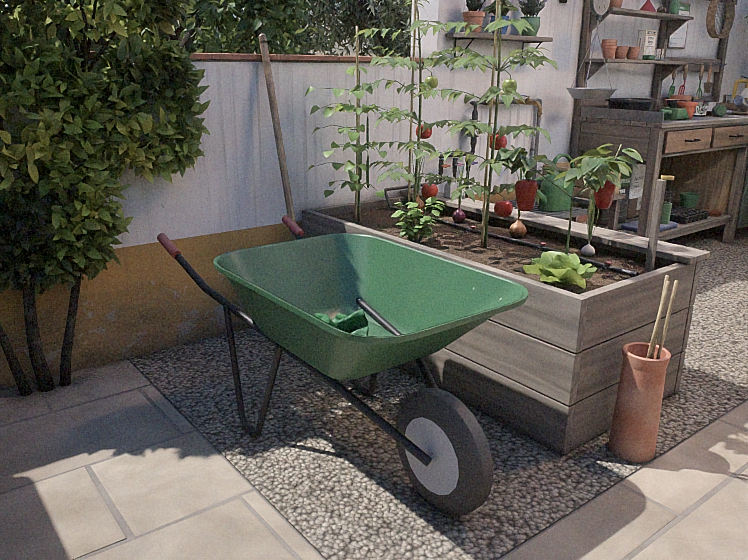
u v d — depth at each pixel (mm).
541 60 2153
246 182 2813
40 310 2426
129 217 2436
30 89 2097
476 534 1687
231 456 2014
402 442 1717
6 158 2080
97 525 1700
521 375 2108
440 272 2027
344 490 1859
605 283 2142
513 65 2222
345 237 2325
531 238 2689
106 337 2607
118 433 2134
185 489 1857
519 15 3559
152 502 1799
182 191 2648
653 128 3651
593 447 2081
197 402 2334
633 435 1979
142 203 2561
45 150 2133
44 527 1689
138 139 2444
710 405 2345
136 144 2332
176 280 2730
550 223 2668
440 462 1693
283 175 2723
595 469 1966
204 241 2763
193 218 2707
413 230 2559
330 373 1732
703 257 2259
